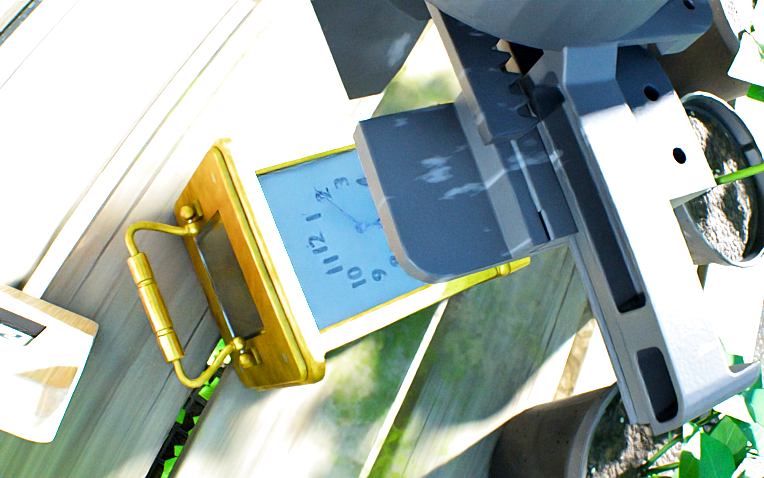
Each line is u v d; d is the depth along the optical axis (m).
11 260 0.278
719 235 0.381
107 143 0.312
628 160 0.092
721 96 0.497
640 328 0.091
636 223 0.090
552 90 0.103
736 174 0.370
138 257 0.258
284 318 0.243
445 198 0.105
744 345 0.507
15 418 0.145
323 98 0.375
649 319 0.088
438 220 0.104
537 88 0.101
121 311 0.298
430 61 0.417
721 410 0.207
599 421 0.286
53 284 0.286
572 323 0.421
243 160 0.247
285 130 0.359
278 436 0.319
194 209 0.277
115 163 0.814
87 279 0.294
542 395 0.397
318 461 0.325
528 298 0.409
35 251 0.285
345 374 0.343
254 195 0.246
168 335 0.256
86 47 0.317
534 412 0.362
